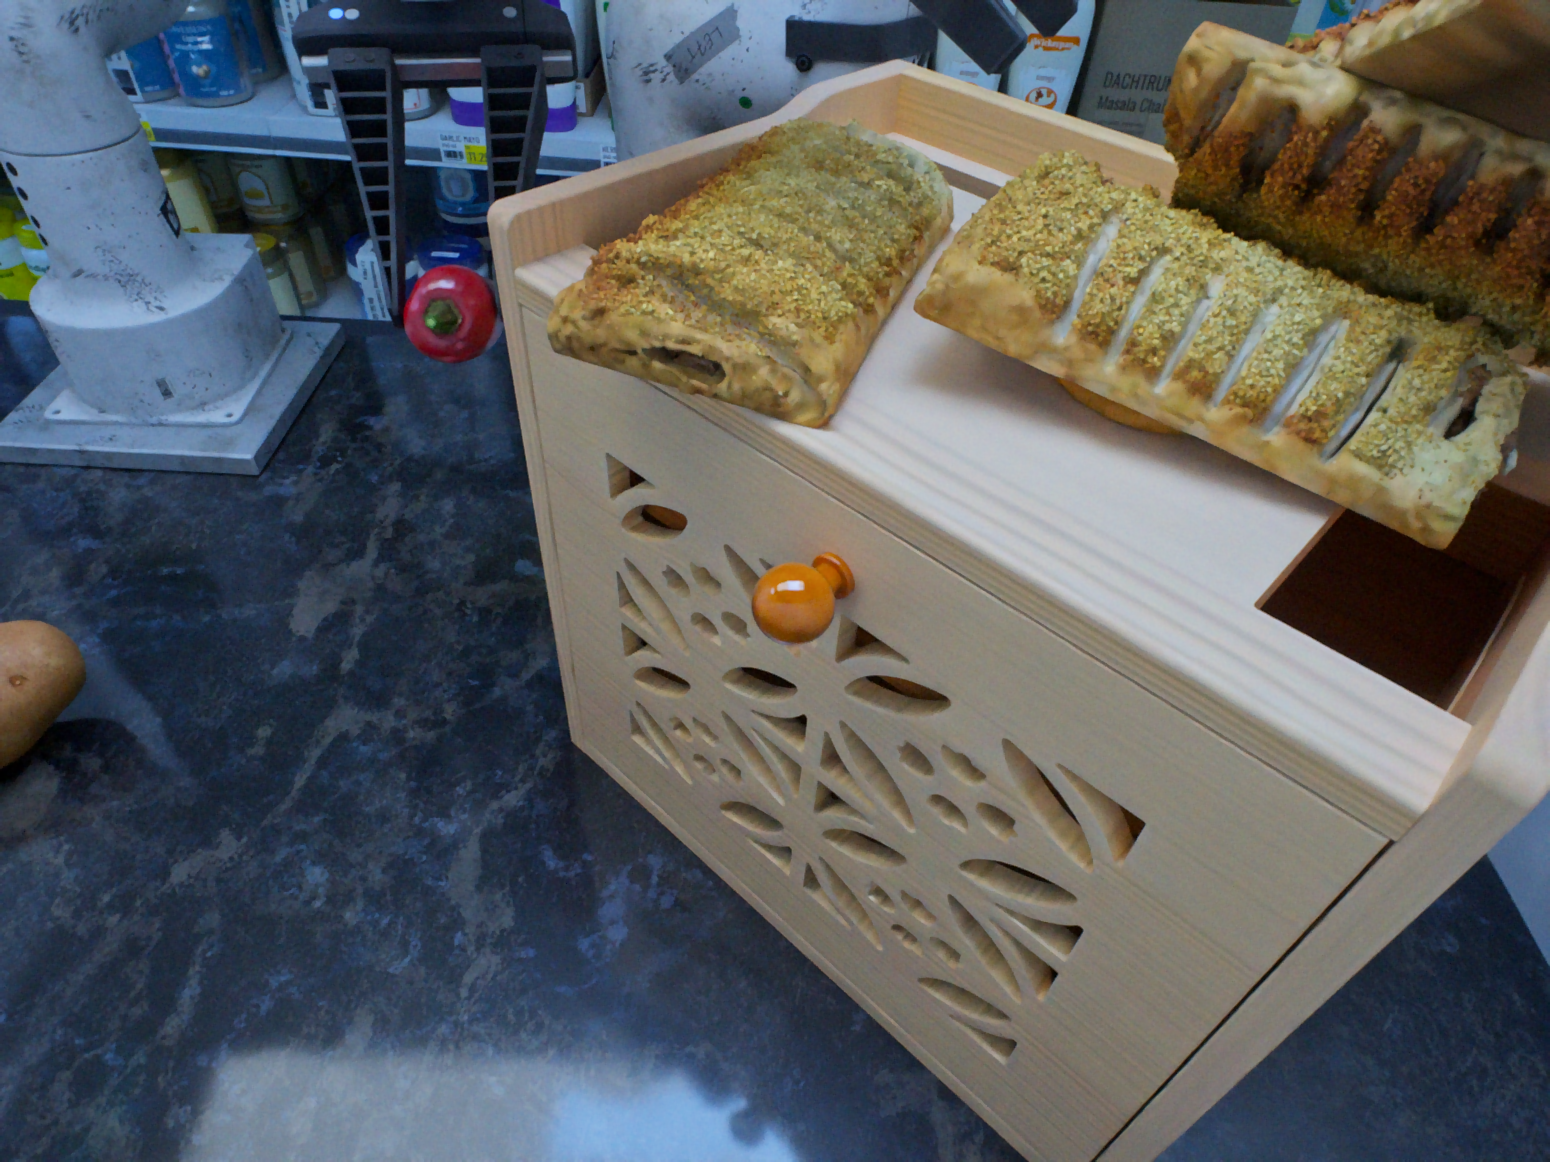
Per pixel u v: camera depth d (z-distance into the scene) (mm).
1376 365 247
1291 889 223
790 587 264
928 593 261
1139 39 1173
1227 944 247
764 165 324
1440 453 233
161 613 573
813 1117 397
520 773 507
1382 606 338
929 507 247
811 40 498
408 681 547
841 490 265
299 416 718
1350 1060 425
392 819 484
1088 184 272
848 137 341
